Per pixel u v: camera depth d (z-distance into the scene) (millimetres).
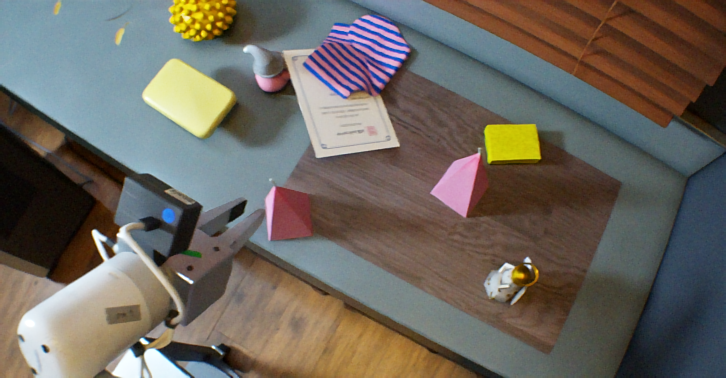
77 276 1554
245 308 1539
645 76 686
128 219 467
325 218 845
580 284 819
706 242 698
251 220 639
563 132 891
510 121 894
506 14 725
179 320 471
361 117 871
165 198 455
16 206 1228
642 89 699
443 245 835
